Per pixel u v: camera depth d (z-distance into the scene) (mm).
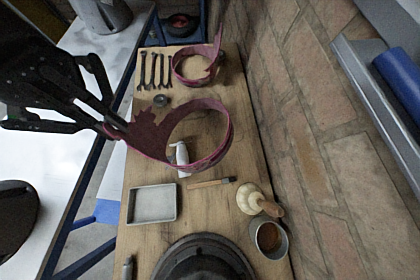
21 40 121
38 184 405
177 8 1598
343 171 184
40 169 420
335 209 202
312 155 235
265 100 385
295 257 309
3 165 424
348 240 186
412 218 126
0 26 111
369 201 158
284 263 316
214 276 249
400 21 114
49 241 356
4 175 414
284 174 323
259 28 382
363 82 105
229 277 257
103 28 611
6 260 338
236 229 339
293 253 315
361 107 159
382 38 126
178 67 523
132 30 645
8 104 136
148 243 329
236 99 473
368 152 154
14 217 340
